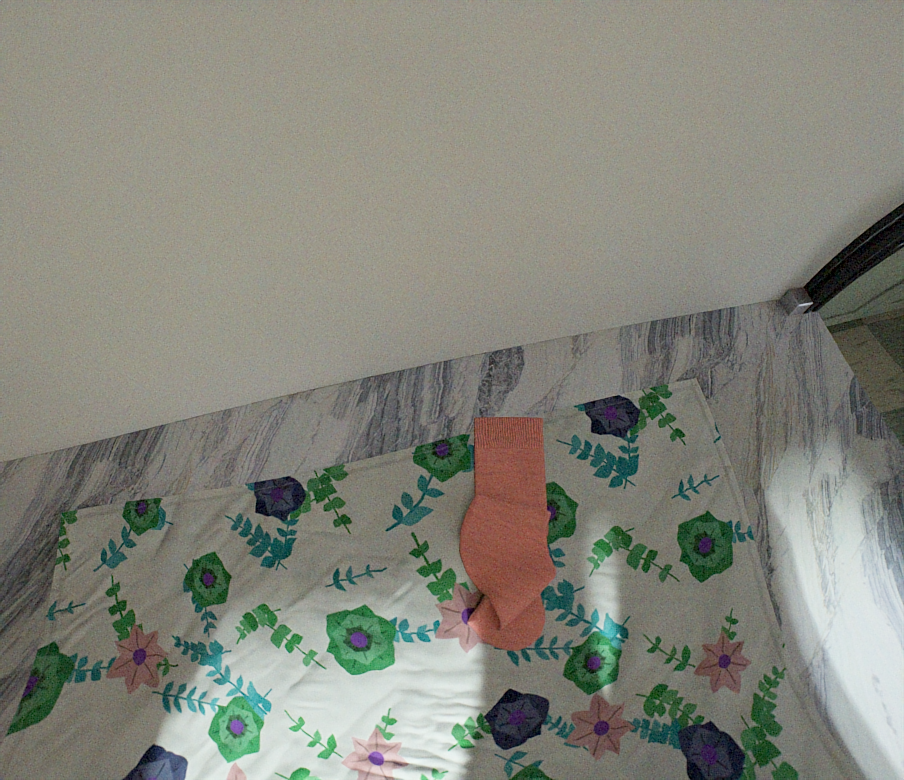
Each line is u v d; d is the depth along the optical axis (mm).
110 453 485
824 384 506
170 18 167
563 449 482
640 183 325
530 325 493
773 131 289
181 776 358
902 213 411
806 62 249
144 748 367
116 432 485
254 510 461
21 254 246
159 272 295
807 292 532
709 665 389
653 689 384
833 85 268
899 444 473
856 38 247
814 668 384
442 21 191
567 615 418
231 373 443
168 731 371
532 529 442
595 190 327
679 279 466
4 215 225
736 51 231
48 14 165
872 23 244
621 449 481
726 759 357
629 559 437
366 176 277
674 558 434
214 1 165
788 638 395
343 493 468
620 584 427
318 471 477
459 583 433
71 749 370
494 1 187
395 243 341
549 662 401
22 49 172
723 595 416
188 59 180
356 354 469
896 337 1336
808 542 432
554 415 496
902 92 291
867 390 1260
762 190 348
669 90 247
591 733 370
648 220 369
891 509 443
